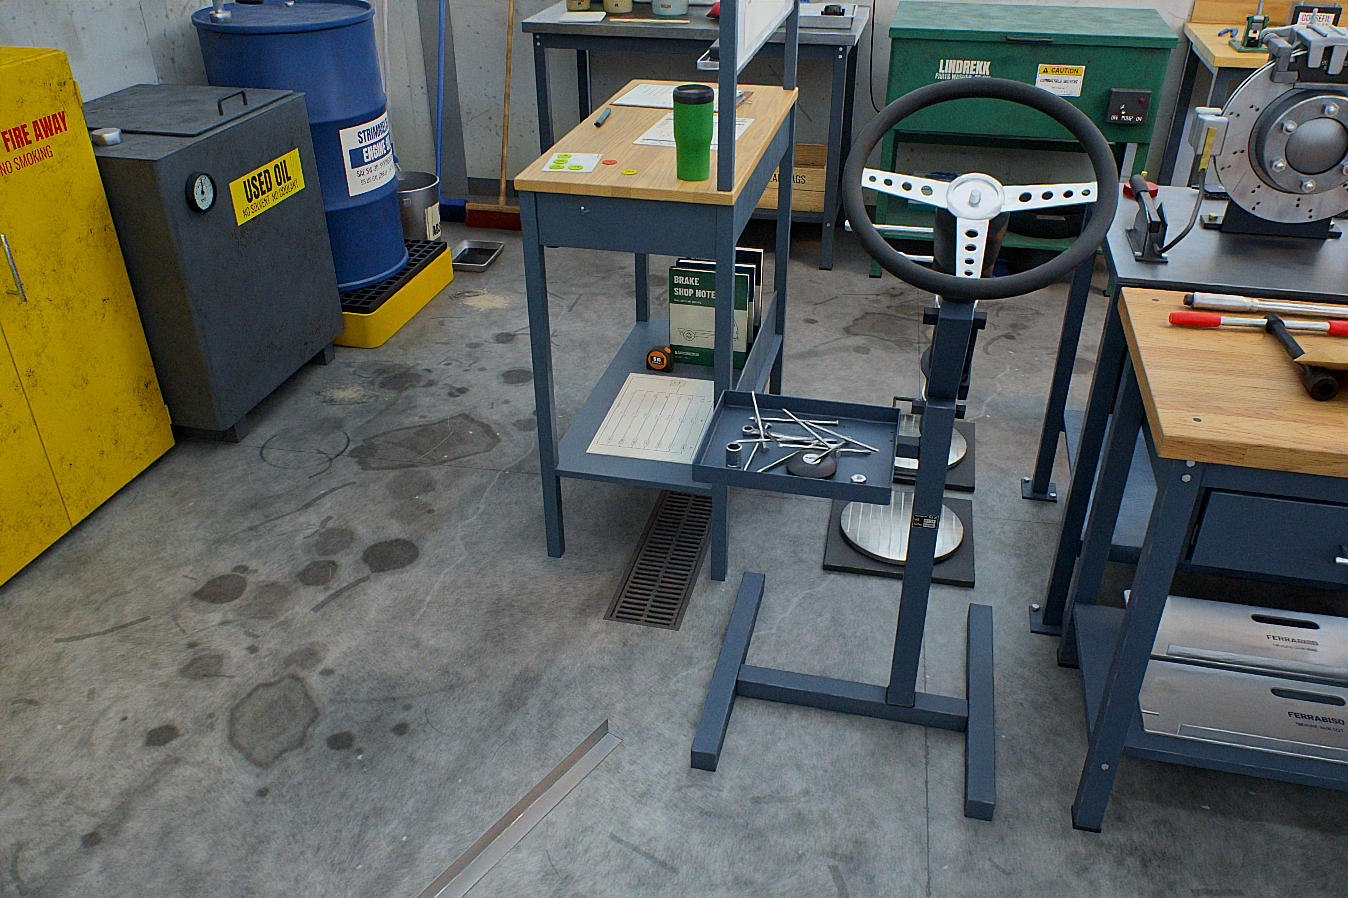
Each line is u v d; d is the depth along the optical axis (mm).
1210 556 1651
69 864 1937
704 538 2777
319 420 3311
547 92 4236
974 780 2027
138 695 2301
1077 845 1961
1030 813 2023
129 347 2897
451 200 4758
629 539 2774
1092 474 2252
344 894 1881
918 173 4429
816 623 2489
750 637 2425
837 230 4728
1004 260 4384
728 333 2285
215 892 1886
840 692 2230
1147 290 1977
